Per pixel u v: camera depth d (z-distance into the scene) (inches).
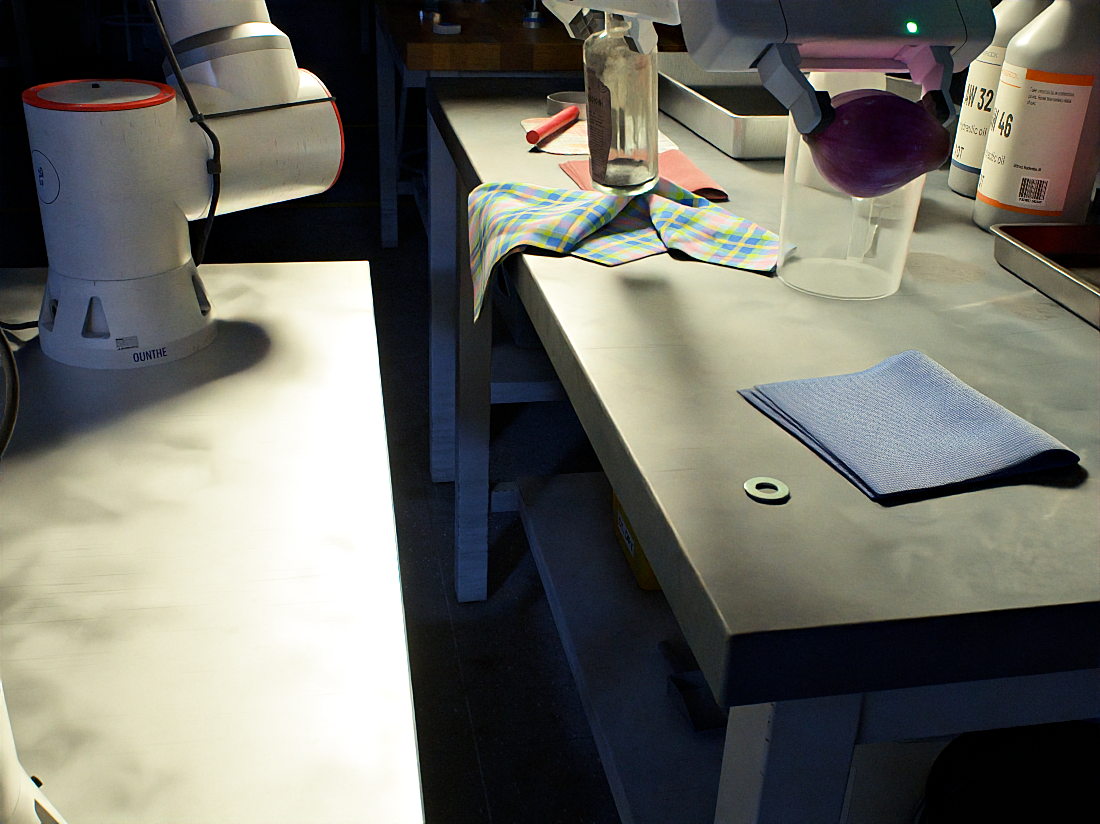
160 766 21.90
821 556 21.86
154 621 25.89
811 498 23.82
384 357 113.22
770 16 24.79
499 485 74.63
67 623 25.71
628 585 64.74
